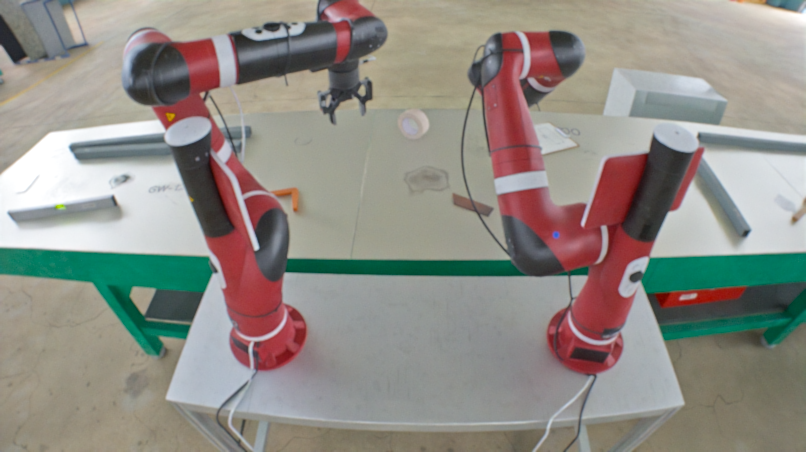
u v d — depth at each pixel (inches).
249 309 34.48
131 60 21.42
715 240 51.43
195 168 25.98
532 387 37.06
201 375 37.60
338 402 36.24
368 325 42.61
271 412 35.22
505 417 34.96
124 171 65.27
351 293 45.71
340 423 35.26
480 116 76.03
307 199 58.48
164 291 71.44
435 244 51.80
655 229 28.43
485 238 52.49
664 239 51.84
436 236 52.83
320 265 51.32
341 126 73.60
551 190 59.67
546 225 31.29
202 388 36.54
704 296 66.47
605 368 37.63
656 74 100.75
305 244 51.90
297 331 41.50
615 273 32.17
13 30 219.42
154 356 71.57
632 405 34.80
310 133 72.02
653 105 94.55
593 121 75.58
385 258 50.14
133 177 63.76
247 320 35.32
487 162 64.89
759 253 49.62
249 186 35.38
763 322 64.37
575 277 46.95
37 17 220.51
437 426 35.01
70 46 252.09
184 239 52.55
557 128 71.88
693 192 59.58
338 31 27.86
